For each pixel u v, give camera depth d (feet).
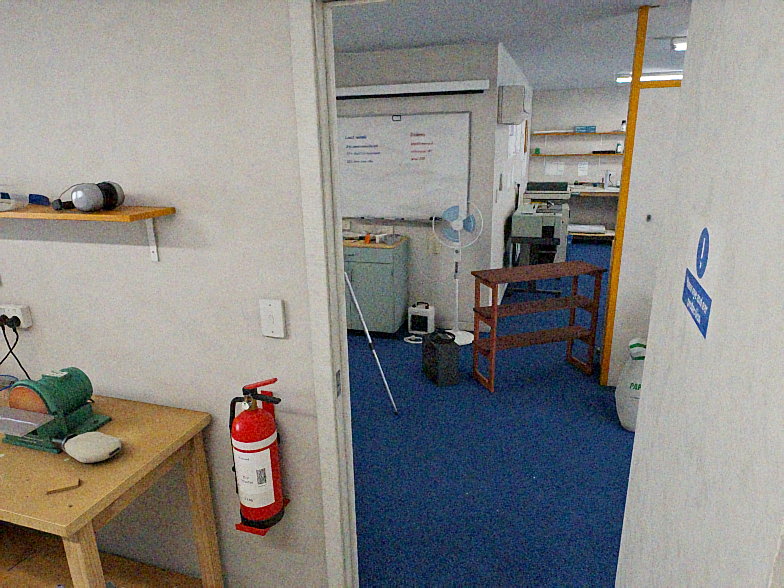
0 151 5.565
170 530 6.465
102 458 4.692
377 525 7.867
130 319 5.677
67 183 5.410
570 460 9.336
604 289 19.541
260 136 4.596
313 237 4.666
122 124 5.000
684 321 2.795
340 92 14.362
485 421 10.672
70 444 4.784
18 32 5.066
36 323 6.148
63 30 4.905
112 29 4.744
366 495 8.534
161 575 6.380
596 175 27.803
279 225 4.789
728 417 1.921
